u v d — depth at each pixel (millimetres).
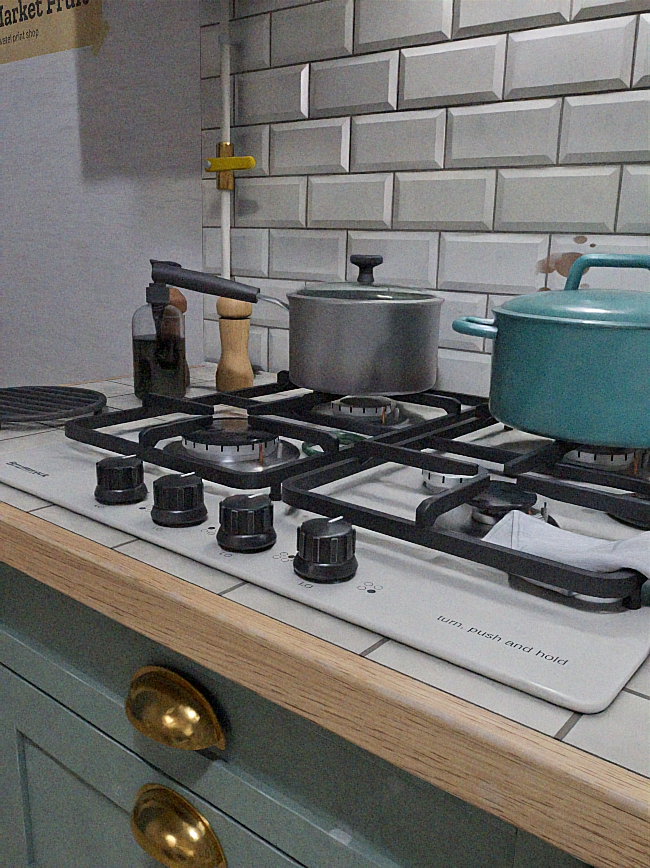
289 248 1153
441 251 997
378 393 830
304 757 492
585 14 834
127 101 1335
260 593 475
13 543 584
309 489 606
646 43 800
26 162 1558
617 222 854
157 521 570
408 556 519
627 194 840
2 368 1763
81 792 689
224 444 706
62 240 1528
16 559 586
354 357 818
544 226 905
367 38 1006
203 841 553
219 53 1170
